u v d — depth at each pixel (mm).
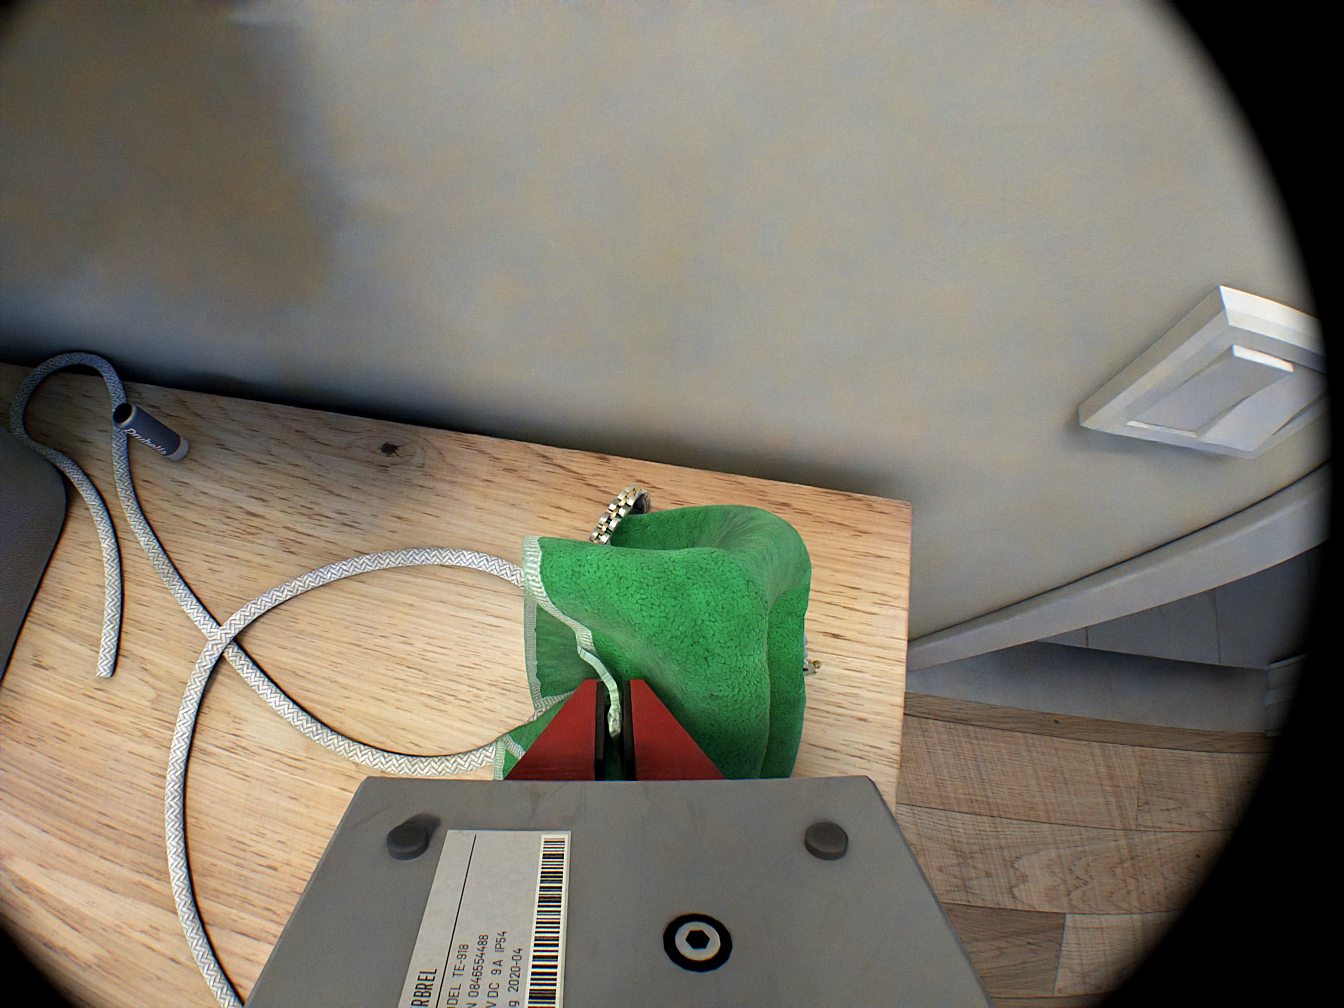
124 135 203
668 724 146
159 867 282
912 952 69
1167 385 197
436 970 69
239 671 308
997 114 141
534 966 70
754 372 269
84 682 319
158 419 377
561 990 67
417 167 198
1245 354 171
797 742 249
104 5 153
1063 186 153
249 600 330
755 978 68
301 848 283
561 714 151
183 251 266
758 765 171
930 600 543
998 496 329
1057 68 126
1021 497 325
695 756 134
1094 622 468
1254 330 163
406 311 279
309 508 347
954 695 1116
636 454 375
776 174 174
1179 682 1075
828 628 303
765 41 139
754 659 157
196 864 282
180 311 319
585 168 186
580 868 85
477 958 71
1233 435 209
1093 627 1136
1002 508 342
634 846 89
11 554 316
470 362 311
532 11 143
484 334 284
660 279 226
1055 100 133
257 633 323
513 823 94
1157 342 195
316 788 293
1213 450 224
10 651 325
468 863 86
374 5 147
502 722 299
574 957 71
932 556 437
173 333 346
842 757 281
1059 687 1099
